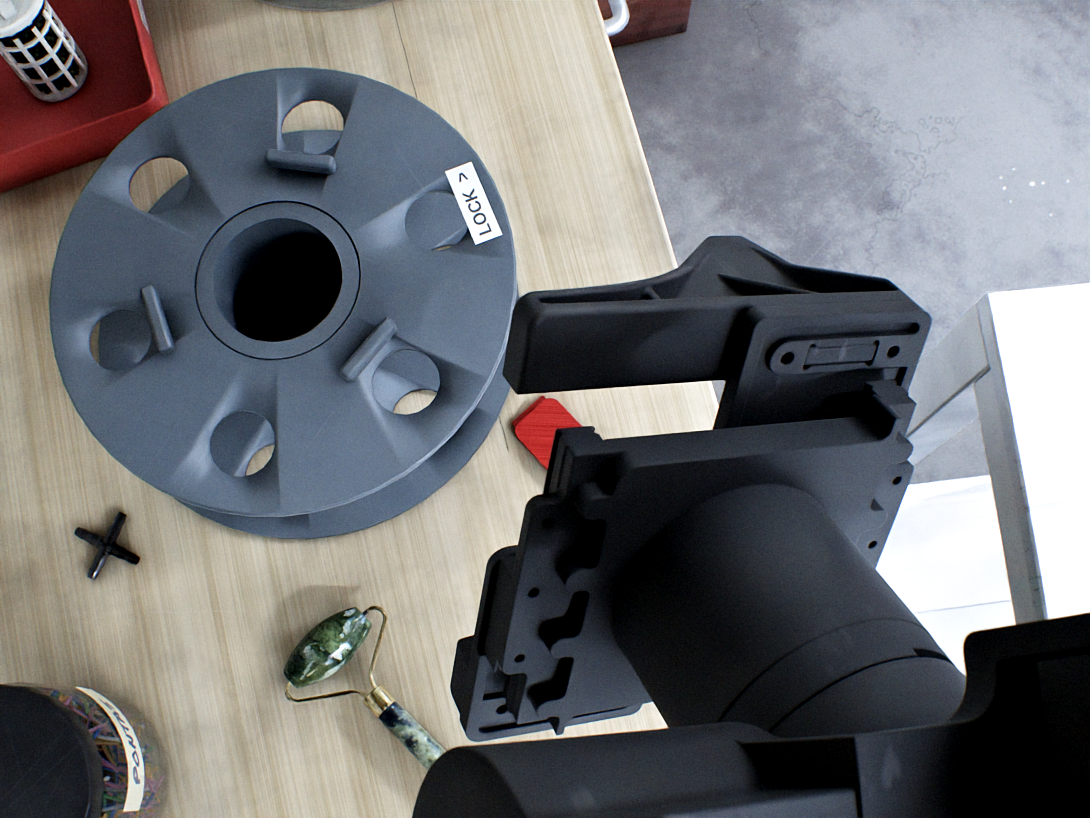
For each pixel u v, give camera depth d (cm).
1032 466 64.1
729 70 154.2
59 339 52.5
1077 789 16.9
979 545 124.5
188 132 54.6
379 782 54.2
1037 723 19.7
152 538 57.0
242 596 56.3
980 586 123.5
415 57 62.5
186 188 60.8
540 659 29.4
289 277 59.5
